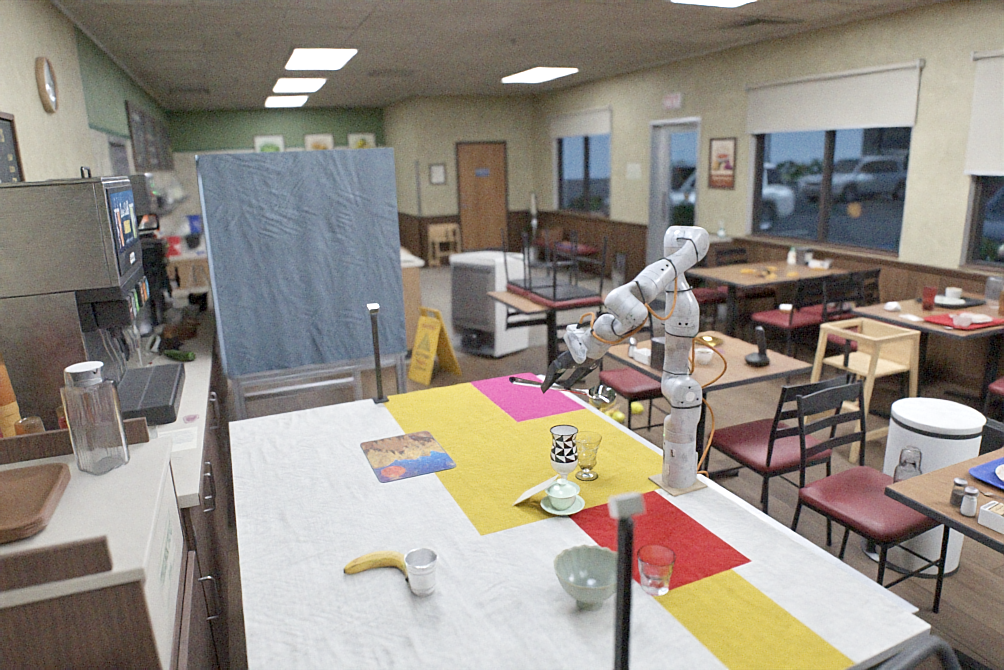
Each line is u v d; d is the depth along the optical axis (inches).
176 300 175.28
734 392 192.99
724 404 184.09
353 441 90.91
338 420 98.56
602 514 70.16
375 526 69.30
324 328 126.44
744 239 267.90
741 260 254.84
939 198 189.45
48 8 147.11
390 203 126.11
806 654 48.91
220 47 228.04
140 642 45.74
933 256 193.60
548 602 56.39
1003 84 167.20
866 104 206.74
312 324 125.66
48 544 47.24
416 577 56.74
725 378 118.72
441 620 54.57
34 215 77.81
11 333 79.69
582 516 69.92
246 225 116.94
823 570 58.90
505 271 205.51
